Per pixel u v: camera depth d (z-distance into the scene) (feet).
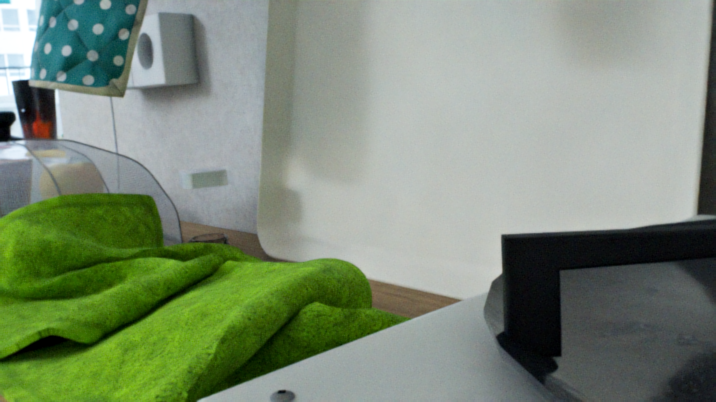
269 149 2.050
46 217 1.688
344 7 1.875
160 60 2.455
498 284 0.641
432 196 1.629
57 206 1.728
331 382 0.525
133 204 1.888
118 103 3.070
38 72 1.752
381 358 0.566
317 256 1.883
